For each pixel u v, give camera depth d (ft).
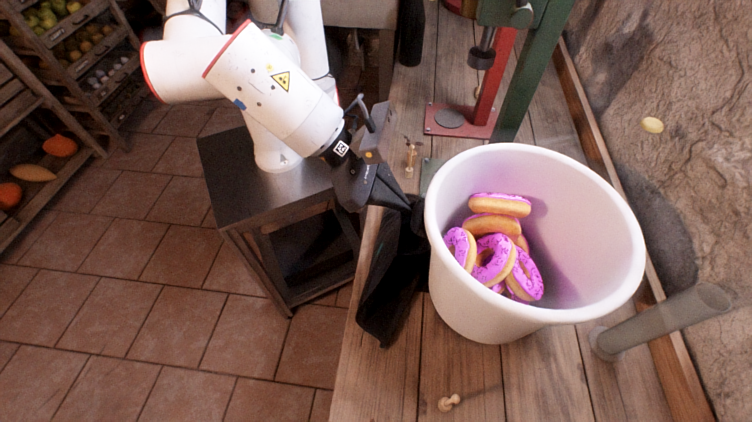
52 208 6.113
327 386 4.376
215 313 4.954
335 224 4.924
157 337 4.748
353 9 6.167
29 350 4.646
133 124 7.523
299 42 2.437
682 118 2.141
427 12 4.754
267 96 1.130
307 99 1.189
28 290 5.170
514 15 1.586
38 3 5.788
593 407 1.860
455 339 2.074
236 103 1.175
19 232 5.479
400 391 1.903
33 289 5.180
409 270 2.268
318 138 1.241
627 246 1.473
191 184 6.459
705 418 1.660
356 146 1.332
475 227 1.897
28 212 5.659
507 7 1.633
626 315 2.163
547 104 3.486
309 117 1.201
